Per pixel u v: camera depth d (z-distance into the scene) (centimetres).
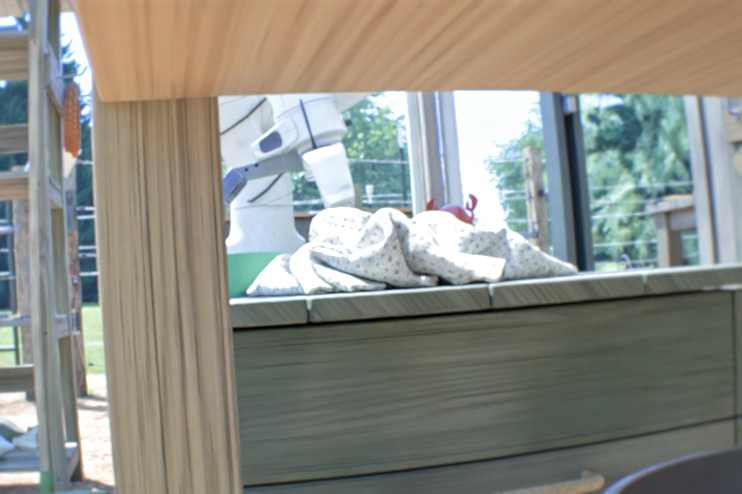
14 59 250.1
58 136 270.2
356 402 69.3
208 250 45.2
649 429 72.9
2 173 225.9
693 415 73.7
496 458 71.4
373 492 69.2
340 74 42.1
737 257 258.4
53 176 269.5
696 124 299.8
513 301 69.4
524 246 81.9
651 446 72.9
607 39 36.7
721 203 290.5
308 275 75.1
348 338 69.4
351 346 69.4
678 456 73.3
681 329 73.8
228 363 45.1
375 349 69.7
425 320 70.4
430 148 254.1
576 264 179.0
